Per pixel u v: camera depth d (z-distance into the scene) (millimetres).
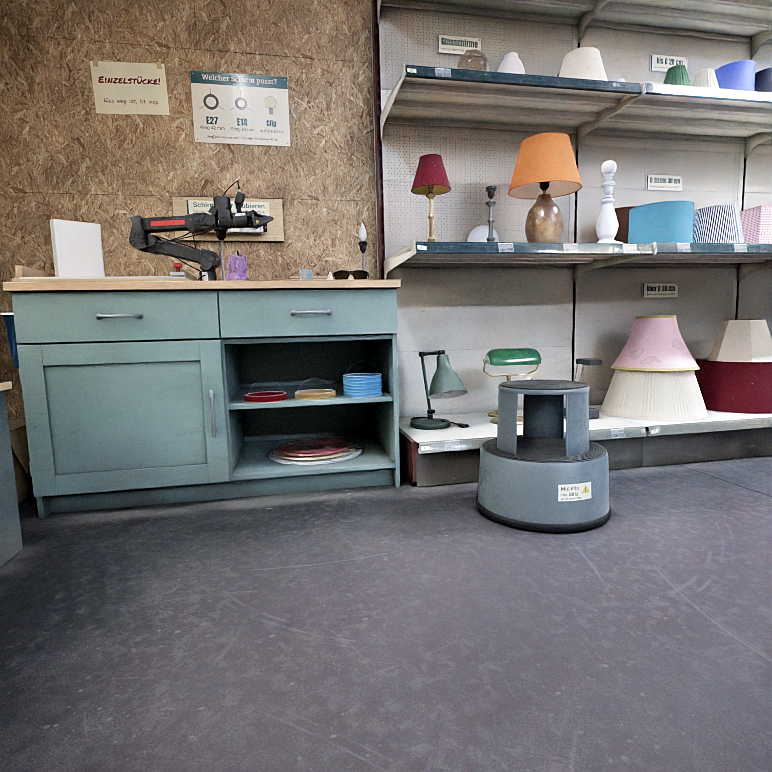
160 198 2262
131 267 2270
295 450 2105
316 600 1176
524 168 2060
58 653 1004
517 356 2157
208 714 833
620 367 2390
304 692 879
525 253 1927
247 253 2362
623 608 1112
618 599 1148
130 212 2245
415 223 2412
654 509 1693
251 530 1600
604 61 2509
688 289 2748
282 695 873
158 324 1735
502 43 2399
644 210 2118
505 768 718
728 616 1072
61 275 1836
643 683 880
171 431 1790
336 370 2484
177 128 2244
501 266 2516
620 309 2680
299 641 1023
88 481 1747
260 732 793
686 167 2763
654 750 742
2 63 2088
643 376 2308
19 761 750
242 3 2240
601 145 2651
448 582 1244
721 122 2476
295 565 1354
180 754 756
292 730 796
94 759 751
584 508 1520
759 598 1138
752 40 2651
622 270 2657
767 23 2505
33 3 2086
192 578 1297
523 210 2512
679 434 2194
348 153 2402
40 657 993
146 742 780
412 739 773
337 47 2339
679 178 2655
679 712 813
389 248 2401
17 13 2079
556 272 2584
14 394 2234
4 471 1428
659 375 2278
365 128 2404
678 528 1533
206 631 1065
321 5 2306
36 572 1351
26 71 2108
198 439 1811
